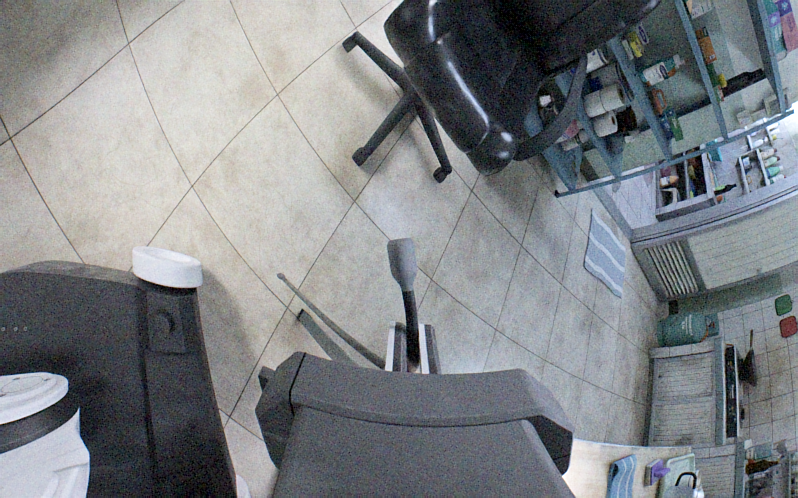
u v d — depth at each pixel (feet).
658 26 5.255
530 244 4.743
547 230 5.262
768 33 3.749
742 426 4.014
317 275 1.907
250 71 2.004
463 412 0.195
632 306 6.720
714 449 3.418
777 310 6.366
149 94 0.853
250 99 1.931
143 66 0.830
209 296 0.802
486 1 3.425
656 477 1.286
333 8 3.151
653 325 7.255
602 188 7.688
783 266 6.561
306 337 1.473
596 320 5.313
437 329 2.733
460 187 4.013
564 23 3.620
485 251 3.907
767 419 3.996
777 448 2.861
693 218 7.456
